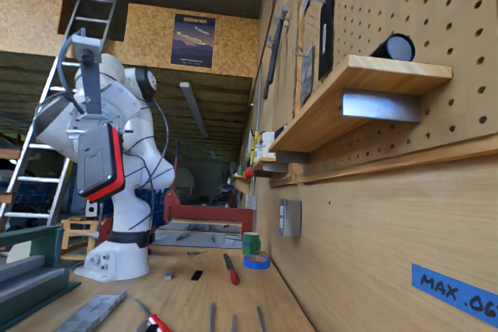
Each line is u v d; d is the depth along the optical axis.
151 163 0.772
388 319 0.300
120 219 0.715
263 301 0.604
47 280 0.524
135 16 2.531
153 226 4.851
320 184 0.556
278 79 1.091
